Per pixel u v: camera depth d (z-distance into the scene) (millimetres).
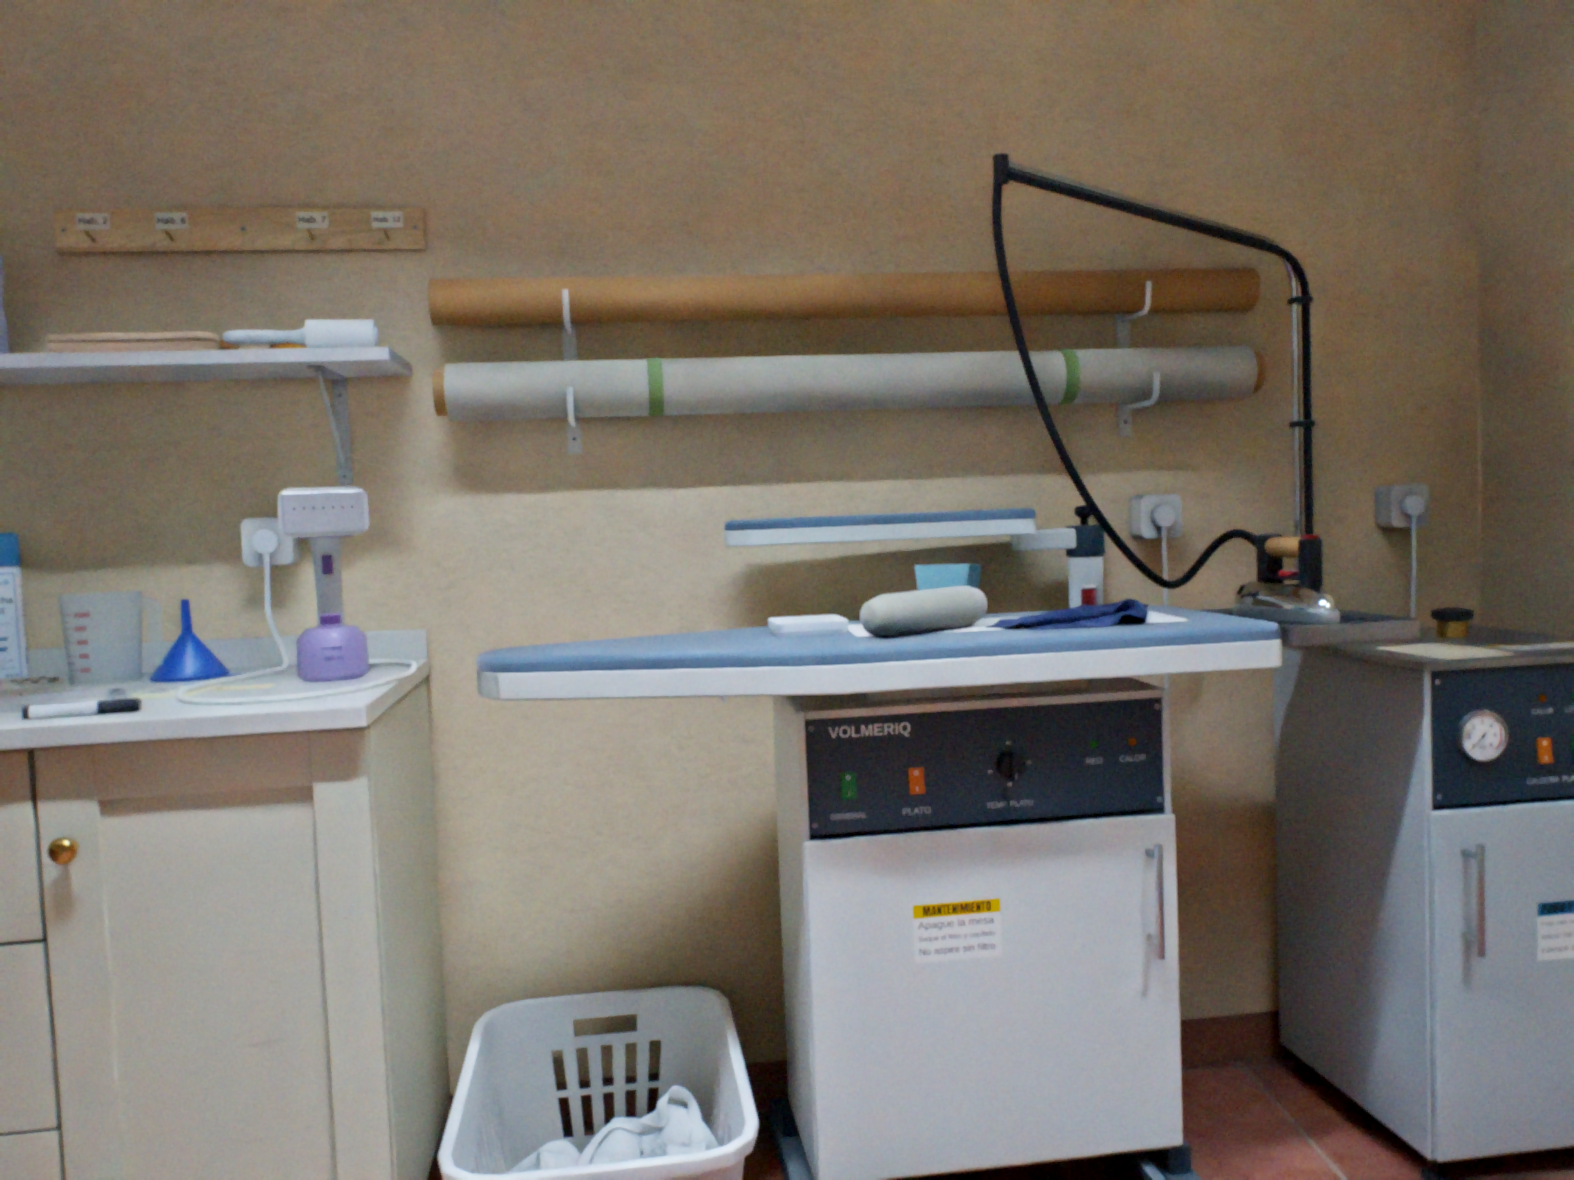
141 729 1565
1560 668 1918
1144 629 1762
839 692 1680
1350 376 2369
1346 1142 2091
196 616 2099
